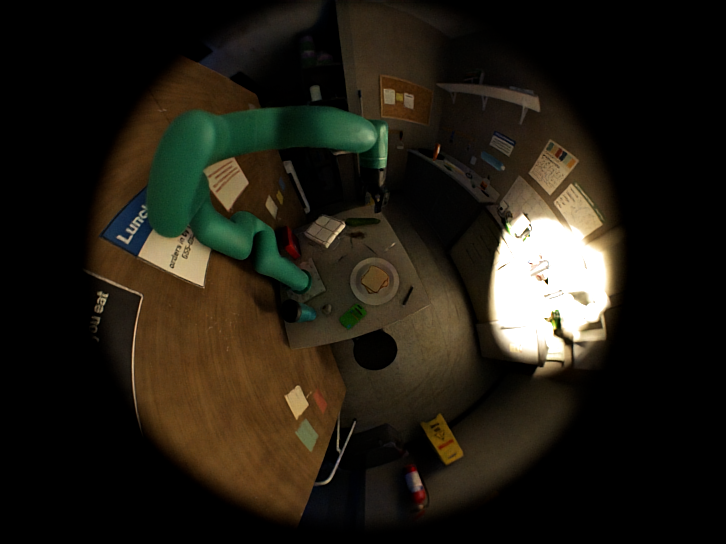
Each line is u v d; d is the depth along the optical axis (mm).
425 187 1288
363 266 572
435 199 1216
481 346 685
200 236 102
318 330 468
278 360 336
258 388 155
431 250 1407
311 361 574
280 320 501
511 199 407
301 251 653
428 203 1381
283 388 248
